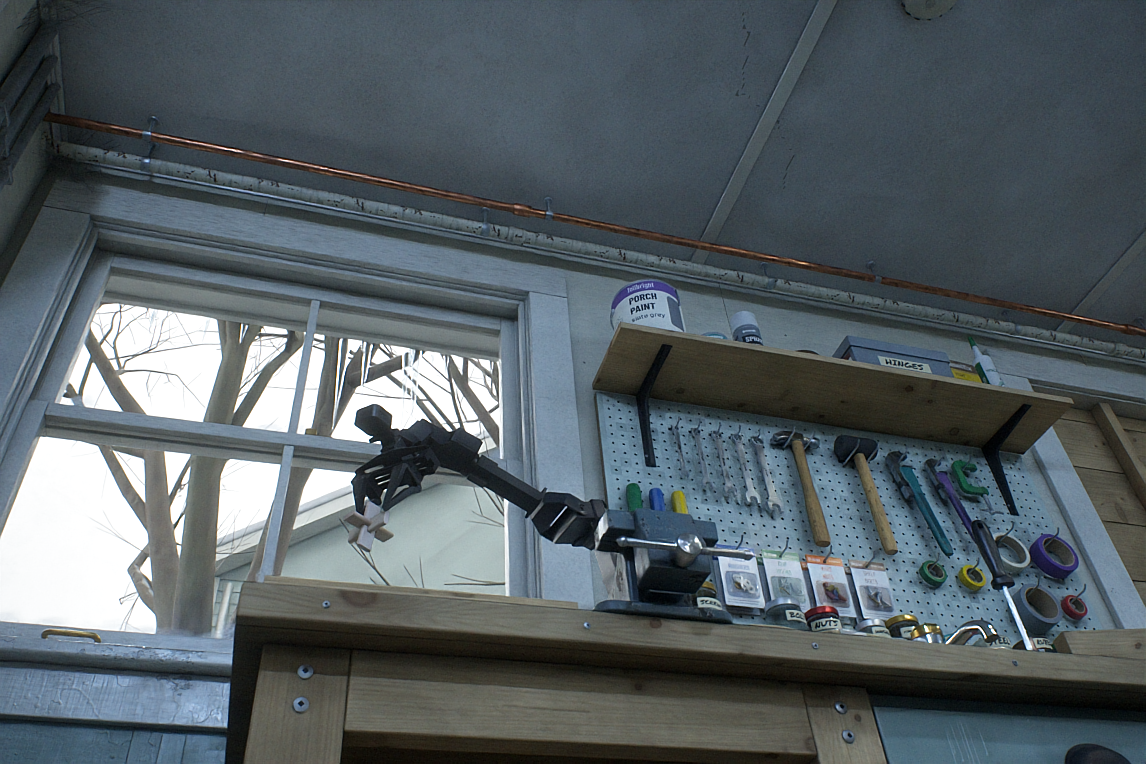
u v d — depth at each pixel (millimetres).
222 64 2123
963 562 2165
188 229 2178
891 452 2307
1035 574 2206
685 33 2138
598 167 2386
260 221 2265
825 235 2598
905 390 2270
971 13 2144
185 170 2219
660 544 1051
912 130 2366
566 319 2345
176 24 2048
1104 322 2833
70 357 1969
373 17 2065
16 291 1921
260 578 1718
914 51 2206
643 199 2468
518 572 1876
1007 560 2160
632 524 1127
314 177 2357
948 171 2466
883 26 2155
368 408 1501
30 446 1761
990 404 2330
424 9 2059
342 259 2267
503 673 1032
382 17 2067
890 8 2124
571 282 2480
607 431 2122
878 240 2624
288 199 2369
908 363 2300
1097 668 1216
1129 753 1202
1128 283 2807
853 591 2005
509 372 2301
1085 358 2950
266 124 2241
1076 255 2712
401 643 1003
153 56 2098
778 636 1108
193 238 2193
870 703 1165
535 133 2302
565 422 2108
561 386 2181
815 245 2622
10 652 1432
